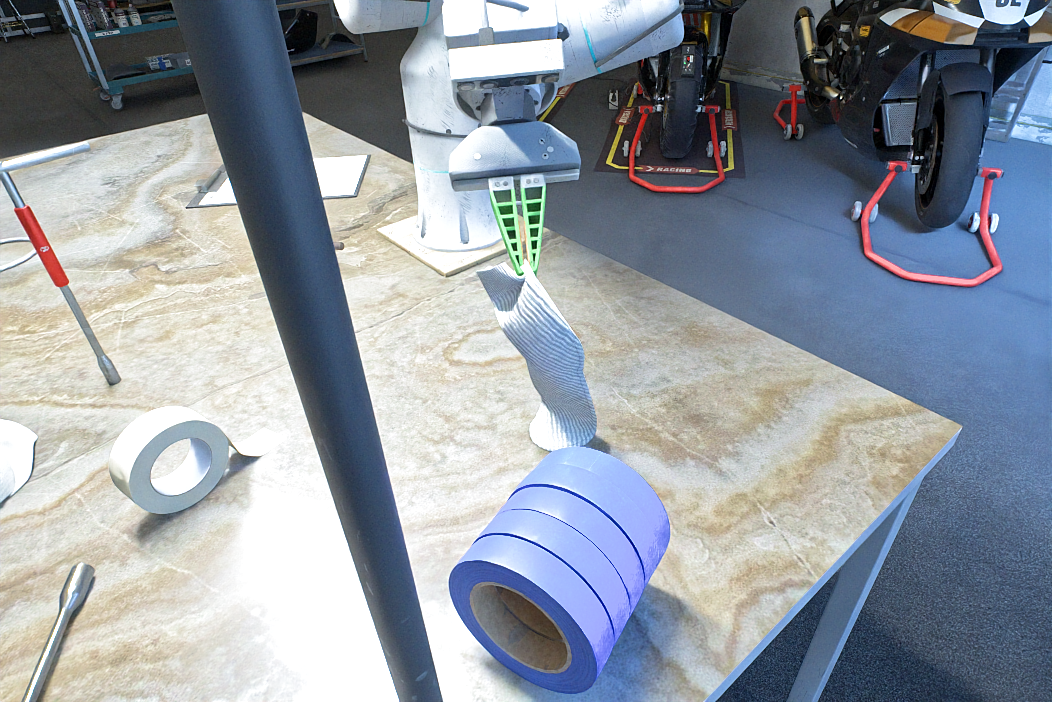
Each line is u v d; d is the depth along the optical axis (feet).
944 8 7.752
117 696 1.559
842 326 7.497
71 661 1.635
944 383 6.620
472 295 2.986
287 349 0.527
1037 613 4.590
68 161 4.722
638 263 8.884
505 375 2.499
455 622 1.679
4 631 1.710
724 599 1.701
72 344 2.792
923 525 5.230
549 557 1.368
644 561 1.487
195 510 2.017
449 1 1.956
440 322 2.816
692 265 8.780
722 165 11.617
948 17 7.762
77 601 1.736
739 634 1.622
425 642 0.820
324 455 0.595
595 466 1.562
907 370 6.810
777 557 1.798
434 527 1.928
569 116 14.343
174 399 2.462
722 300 8.046
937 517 5.287
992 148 11.792
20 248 3.579
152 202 4.035
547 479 1.541
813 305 7.874
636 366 2.512
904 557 4.999
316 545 1.892
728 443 2.159
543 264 3.196
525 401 2.372
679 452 2.134
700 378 2.438
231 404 2.425
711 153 11.819
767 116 13.791
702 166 11.617
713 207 10.239
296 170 0.443
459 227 3.241
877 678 4.271
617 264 3.166
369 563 0.685
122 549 1.908
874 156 9.818
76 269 3.351
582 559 1.377
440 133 2.971
